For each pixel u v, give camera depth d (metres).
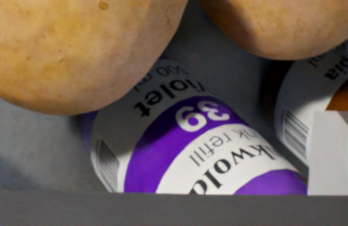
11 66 0.263
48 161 0.395
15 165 0.385
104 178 0.376
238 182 0.307
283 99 0.440
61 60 0.262
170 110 0.348
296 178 0.316
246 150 0.322
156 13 0.276
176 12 0.289
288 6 0.319
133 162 0.347
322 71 0.426
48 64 0.263
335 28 0.335
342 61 0.426
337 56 0.430
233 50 0.436
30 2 0.248
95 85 0.277
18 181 0.390
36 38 0.255
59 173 0.403
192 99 0.353
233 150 0.321
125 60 0.275
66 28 0.255
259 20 0.326
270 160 0.319
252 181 0.308
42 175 0.397
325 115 0.098
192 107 0.347
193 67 0.425
